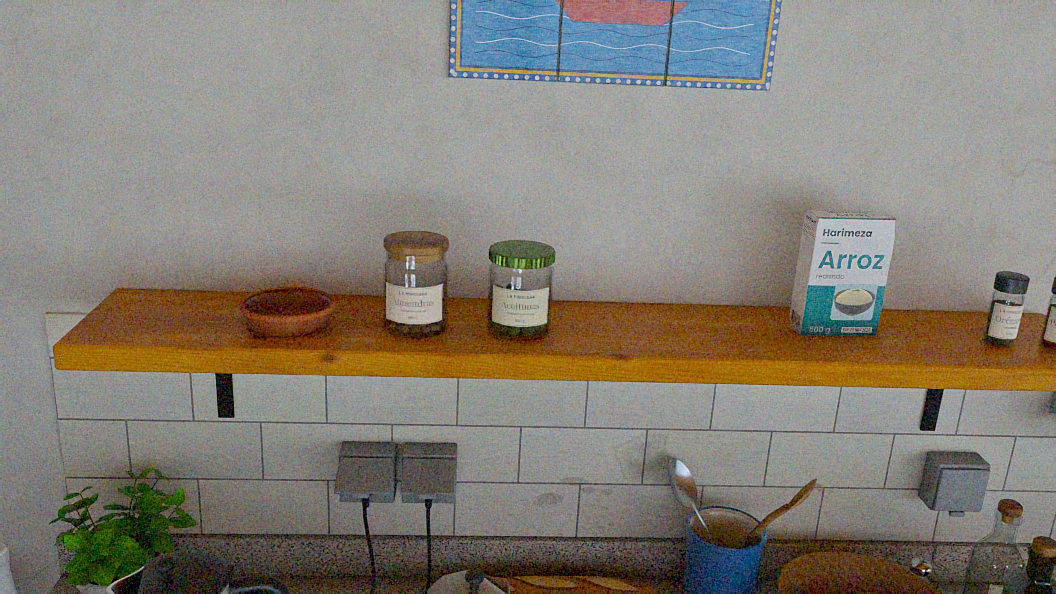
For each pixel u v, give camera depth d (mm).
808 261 1287
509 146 1330
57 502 1477
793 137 1348
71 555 1486
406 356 1190
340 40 1269
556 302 1398
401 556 1520
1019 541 1589
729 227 1387
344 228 1356
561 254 1387
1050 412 1506
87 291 1366
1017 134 1364
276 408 1434
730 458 1507
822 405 1484
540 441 1478
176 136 1300
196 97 1284
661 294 1417
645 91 1314
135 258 1354
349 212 1349
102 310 1278
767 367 1223
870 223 1268
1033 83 1341
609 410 1467
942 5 1298
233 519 1494
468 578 1071
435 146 1324
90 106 1281
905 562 1577
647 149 1342
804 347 1273
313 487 1483
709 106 1326
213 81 1278
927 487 1516
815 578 1479
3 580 1093
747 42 1291
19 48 1251
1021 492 1557
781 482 1527
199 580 1148
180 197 1328
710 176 1360
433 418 1455
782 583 1418
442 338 1241
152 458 1451
